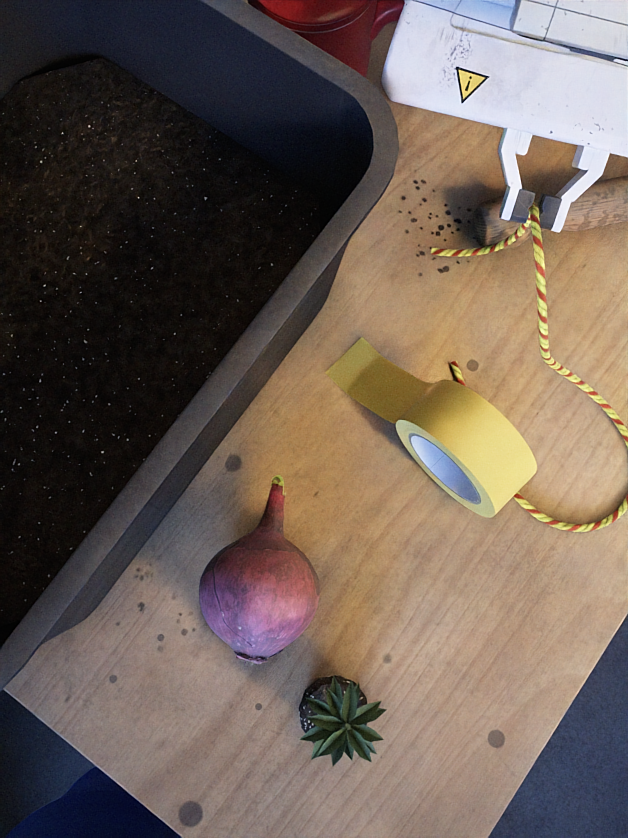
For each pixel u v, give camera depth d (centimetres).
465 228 57.2
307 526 52.1
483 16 39.7
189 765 48.6
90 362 47.3
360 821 47.9
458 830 47.9
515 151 42.2
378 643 50.4
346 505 52.4
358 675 49.9
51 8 49.3
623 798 131.6
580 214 54.2
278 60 41.6
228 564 45.3
